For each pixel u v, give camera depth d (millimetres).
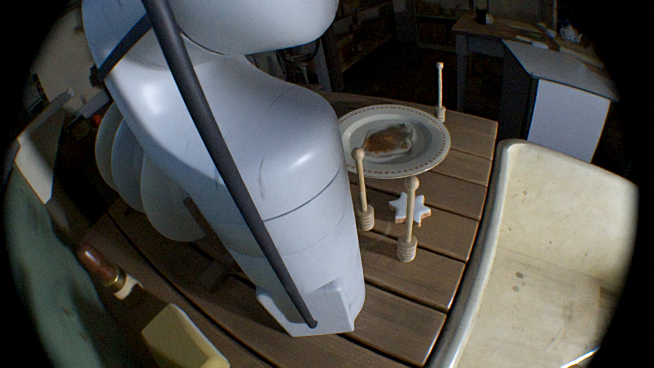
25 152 336
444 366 204
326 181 138
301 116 132
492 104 1767
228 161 96
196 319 282
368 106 500
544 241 467
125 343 249
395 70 2863
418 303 265
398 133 440
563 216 401
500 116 1138
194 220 287
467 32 1298
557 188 380
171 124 115
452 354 210
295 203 131
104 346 188
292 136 123
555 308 411
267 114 131
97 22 66
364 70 2980
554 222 424
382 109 489
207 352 220
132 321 286
